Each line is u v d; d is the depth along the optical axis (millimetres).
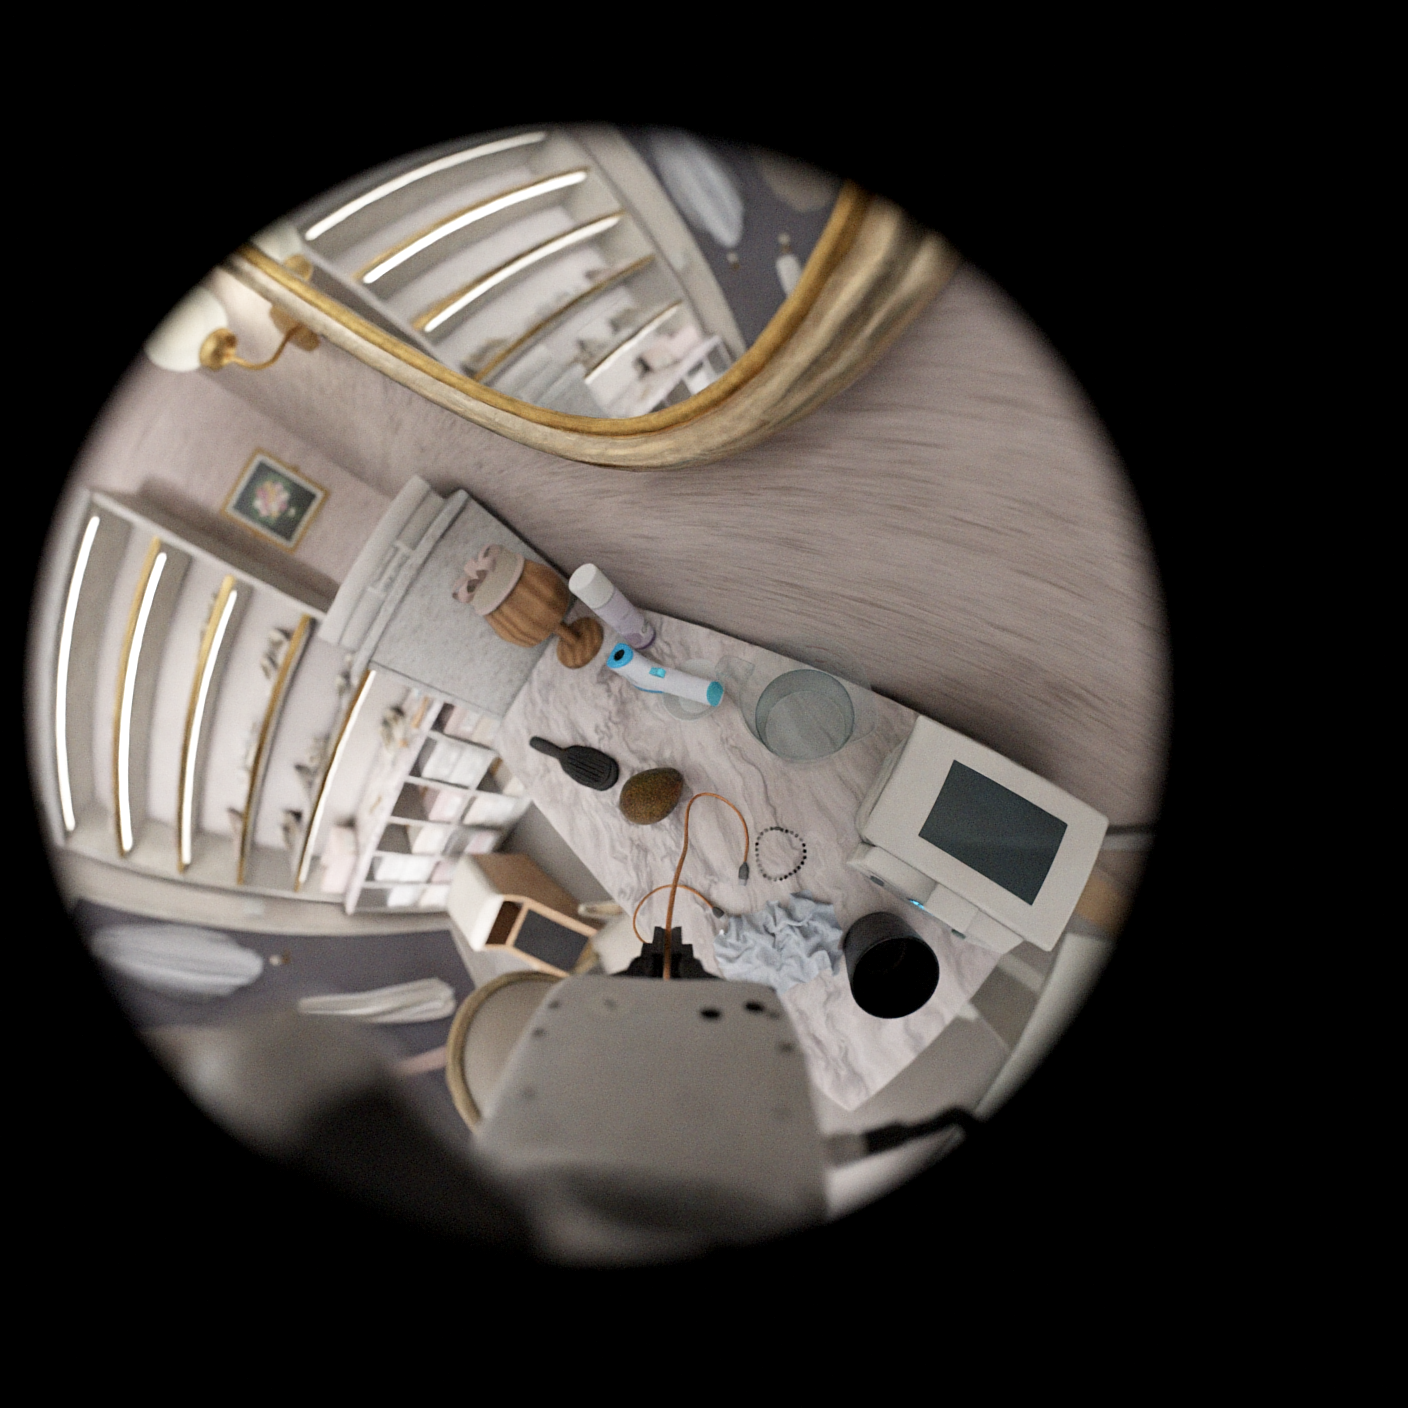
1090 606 56
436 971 1128
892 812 185
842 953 219
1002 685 156
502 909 1343
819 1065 175
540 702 678
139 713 469
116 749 357
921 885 161
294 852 982
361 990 812
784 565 262
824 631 312
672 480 246
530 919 1097
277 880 932
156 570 374
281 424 551
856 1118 315
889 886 201
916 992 132
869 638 262
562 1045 66
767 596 330
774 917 275
